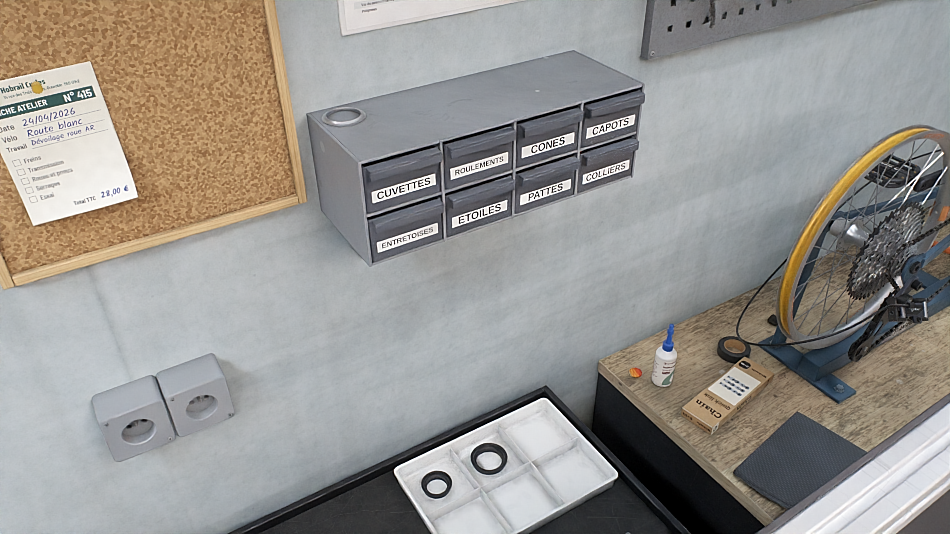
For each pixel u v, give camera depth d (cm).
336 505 118.8
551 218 120.6
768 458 124.9
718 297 161.0
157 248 87.4
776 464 124.0
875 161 111.3
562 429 130.5
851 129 155.6
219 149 84.1
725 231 149.6
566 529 114.8
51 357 87.1
